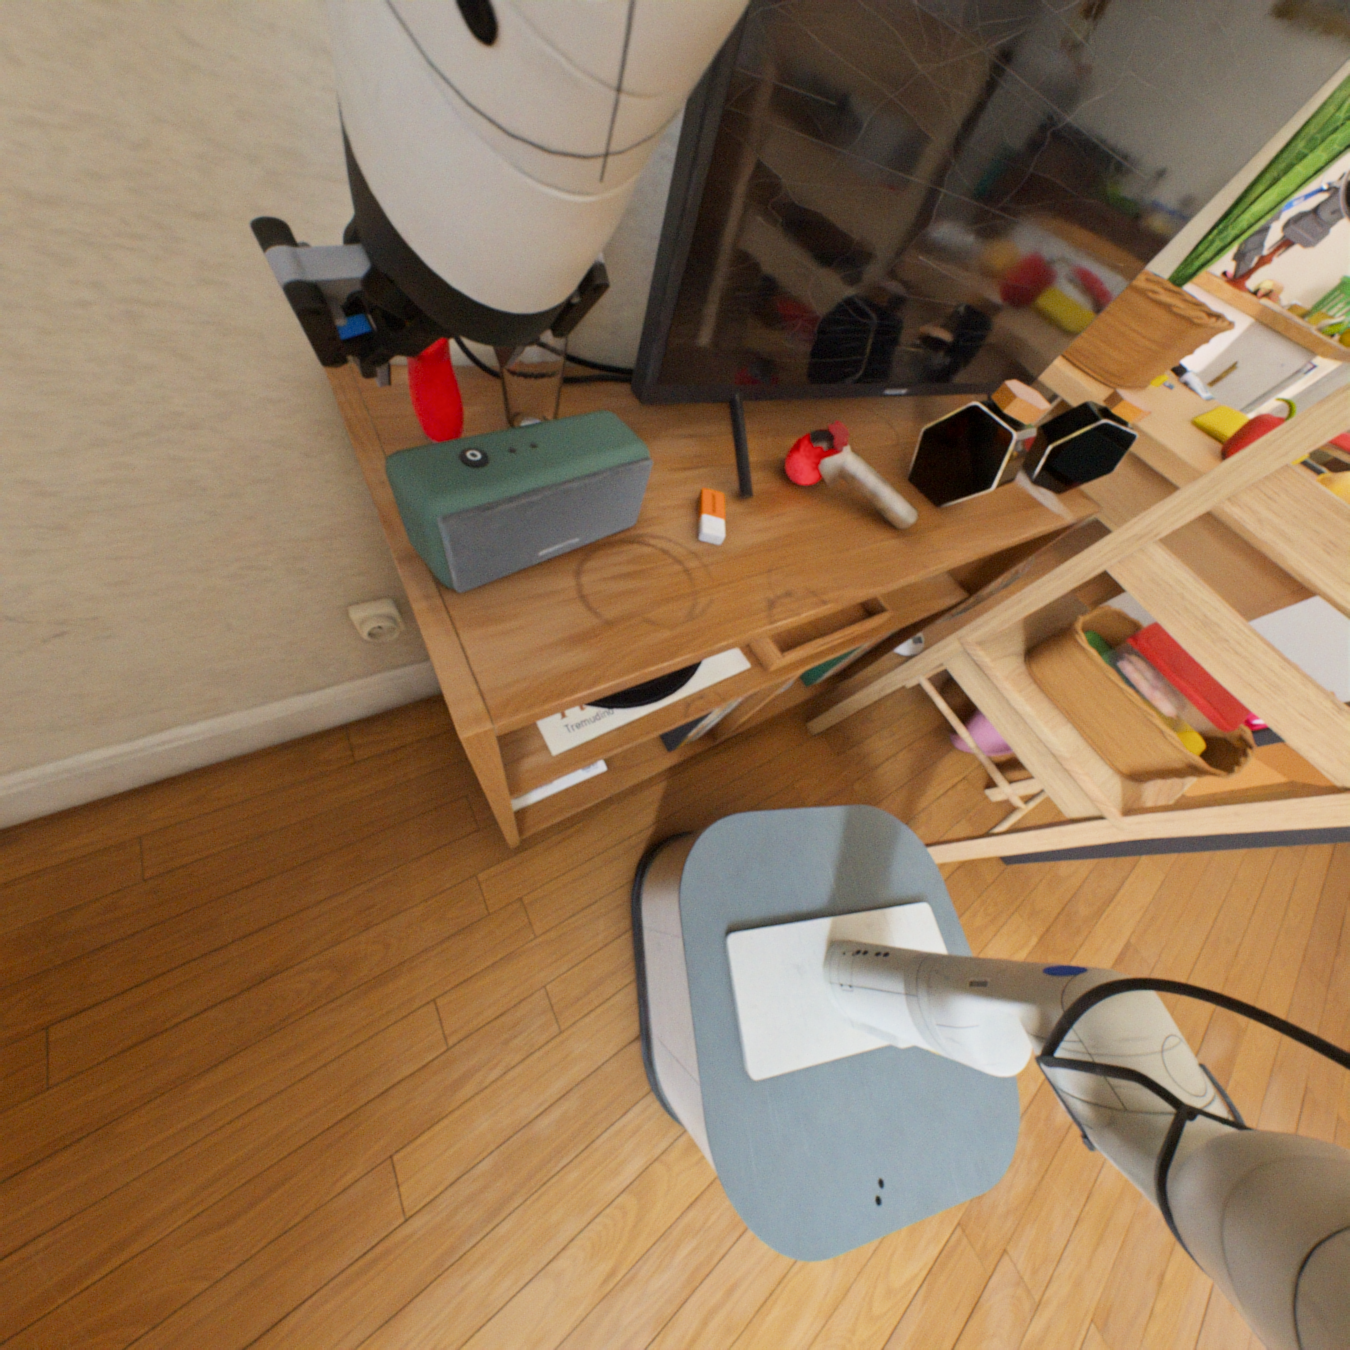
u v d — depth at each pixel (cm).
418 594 27.0
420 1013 65.5
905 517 44.1
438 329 17.3
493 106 8.0
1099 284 50.6
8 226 24.6
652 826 88.7
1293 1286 13.8
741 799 96.9
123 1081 55.0
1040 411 41.6
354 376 35.4
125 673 52.7
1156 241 48.7
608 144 8.6
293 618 57.6
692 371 34.5
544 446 25.7
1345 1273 12.9
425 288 13.6
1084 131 32.8
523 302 13.4
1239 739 64.9
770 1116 47.1
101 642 48.0
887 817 69.8
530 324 15.1
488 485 23.0
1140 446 64.4
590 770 83.1
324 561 52.5
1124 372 68.6
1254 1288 14.8
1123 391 54.3
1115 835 63.7
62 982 57.7
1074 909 106.0
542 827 76.6
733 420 39.3
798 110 23.6
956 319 44.0
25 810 62.5
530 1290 55.4
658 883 68.0
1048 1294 68.8
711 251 27.6
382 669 76.3
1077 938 102.2
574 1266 57.4
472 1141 60.5
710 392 37.2
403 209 11.1
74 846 64.5
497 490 23.2
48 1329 45.8
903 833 69.2
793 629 64.5
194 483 39.4
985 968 37.6
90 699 53.5
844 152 26.4
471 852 77.8
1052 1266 70.7
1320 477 67.0
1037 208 36.9
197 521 42.2
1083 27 26.7
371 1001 64.8
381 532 52.8
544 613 28.8
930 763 116.8
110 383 31.7
